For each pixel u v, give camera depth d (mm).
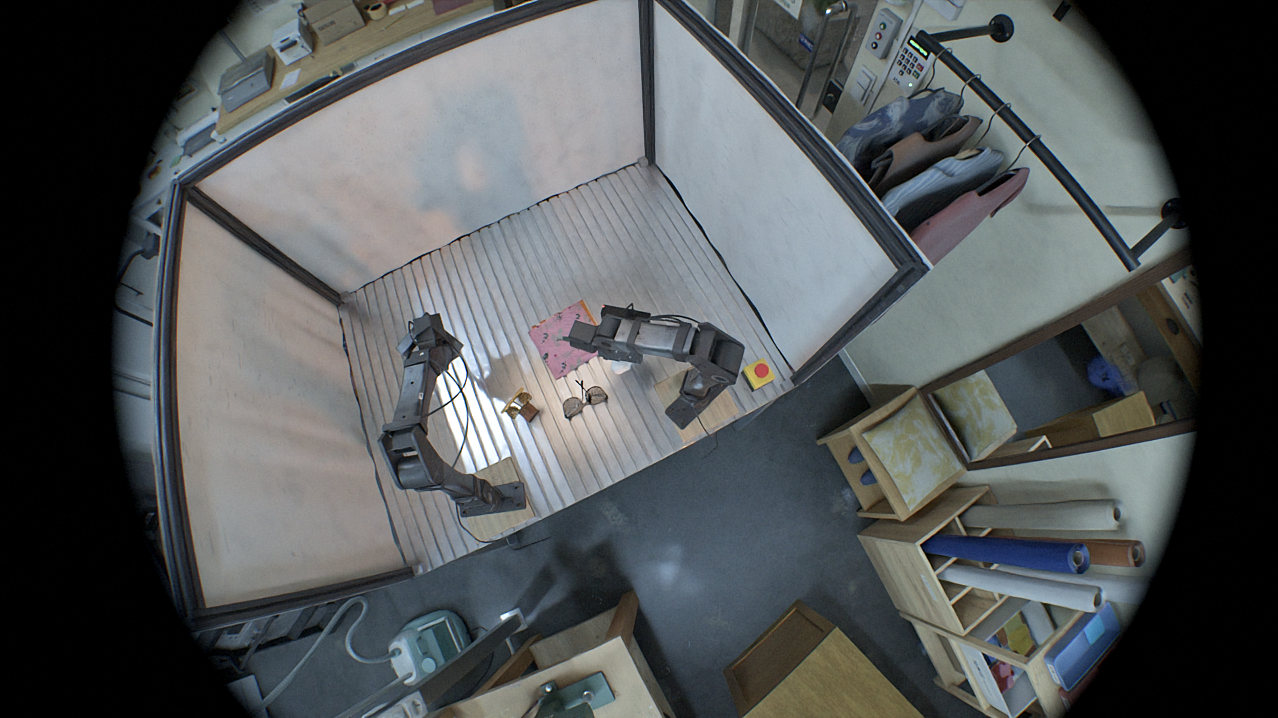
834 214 758
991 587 1146
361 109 856
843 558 1851
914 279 597
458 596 1792
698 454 2024
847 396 2116
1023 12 689
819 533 1893
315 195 970
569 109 1169
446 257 1379
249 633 1164
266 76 1751
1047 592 916
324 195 985
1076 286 880
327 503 876
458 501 945
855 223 712
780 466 2002
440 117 985
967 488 1572
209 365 684
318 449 931
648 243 1390
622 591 1814
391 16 1955
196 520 522
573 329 958
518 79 1005
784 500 1948
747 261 1201
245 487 659
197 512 530
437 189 1183
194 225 746
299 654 1649
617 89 1186
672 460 2015
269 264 1007
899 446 1522
